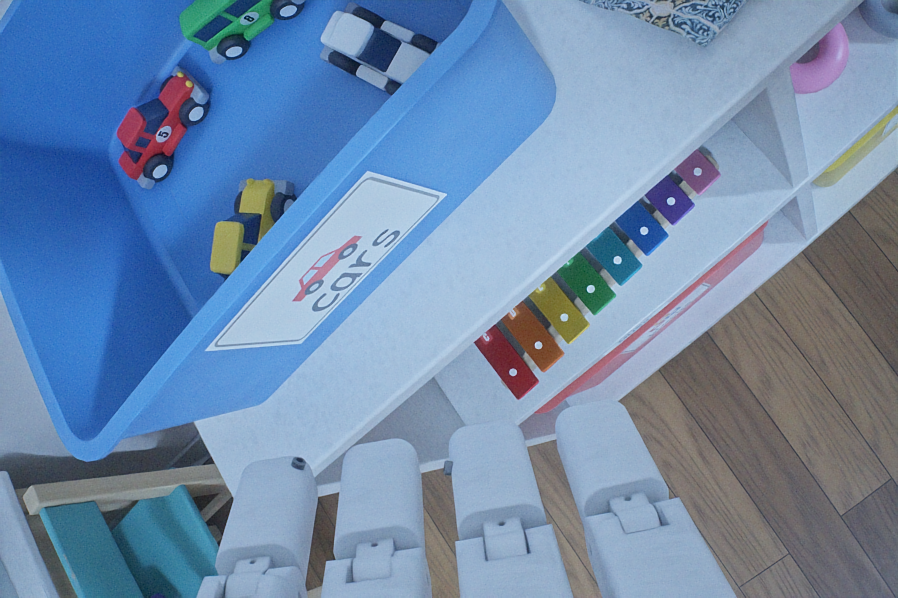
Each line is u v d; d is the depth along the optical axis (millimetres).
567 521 1100
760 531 976
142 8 479
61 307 417
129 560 1115
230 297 317
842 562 922
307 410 456
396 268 434
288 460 144
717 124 367
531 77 349
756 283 938
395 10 442
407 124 308
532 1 407
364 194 331
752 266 941
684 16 353
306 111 466
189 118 493
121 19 476
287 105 474
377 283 427
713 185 664
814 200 909
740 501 992
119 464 1233
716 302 959
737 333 1011
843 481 932
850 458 930
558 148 396
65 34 459
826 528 937
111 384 407
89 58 485
